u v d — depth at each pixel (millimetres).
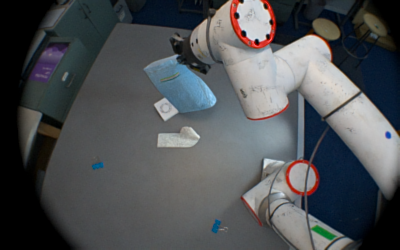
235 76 264
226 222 685
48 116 914
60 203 681
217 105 876
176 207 702
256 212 501
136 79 922
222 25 225
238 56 243
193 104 661
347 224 1406
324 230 307
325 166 1609
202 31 275
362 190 1519
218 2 2072
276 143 810
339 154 1653
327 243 273
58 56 939
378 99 1901
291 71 267
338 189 1528
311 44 284
